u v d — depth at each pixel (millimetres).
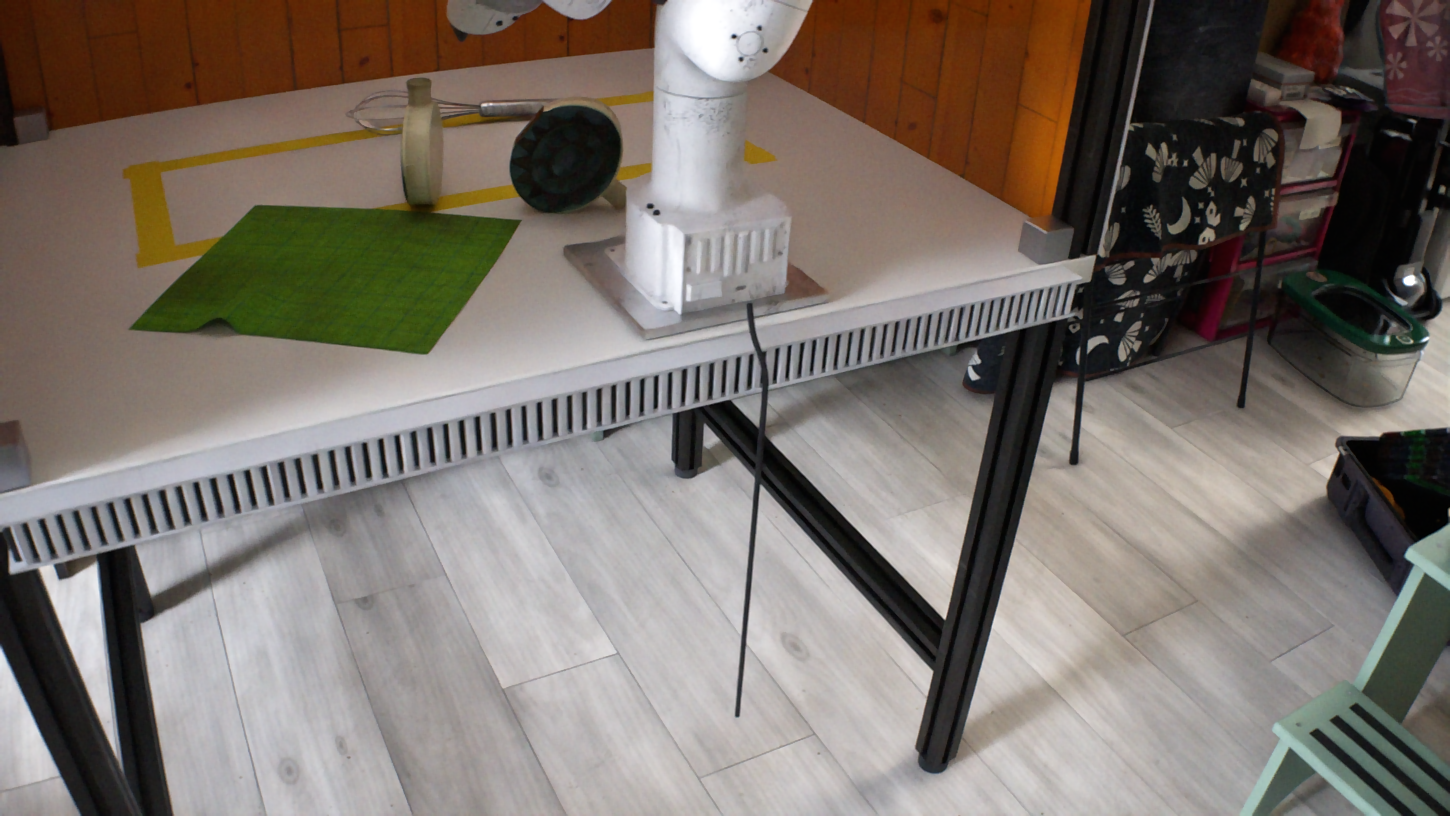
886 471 2205
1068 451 2299
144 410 812
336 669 1674
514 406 857
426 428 830
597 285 1007
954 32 1263
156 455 765
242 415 815
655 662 1739
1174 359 2662
